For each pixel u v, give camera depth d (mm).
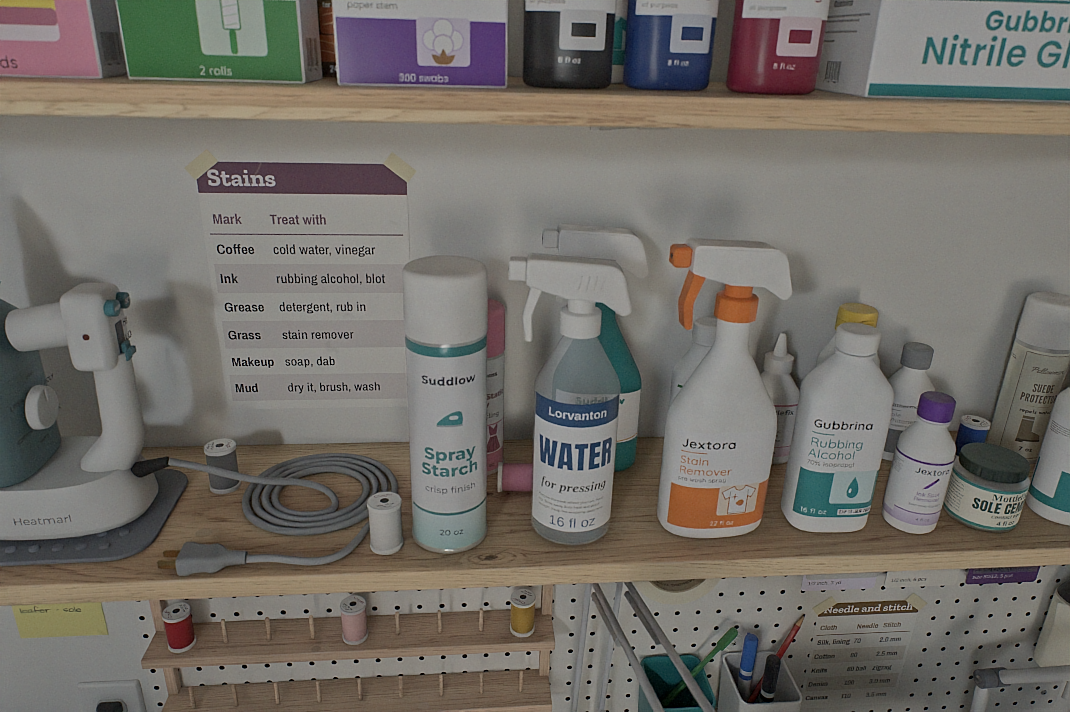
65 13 468
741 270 587
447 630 849
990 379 854
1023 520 707
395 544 635
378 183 710
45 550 620
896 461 676
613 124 477
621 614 904
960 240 787
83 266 715
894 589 928
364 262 737
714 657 943
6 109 442
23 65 474
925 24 512
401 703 868
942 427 649
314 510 690
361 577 612
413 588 620
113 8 507
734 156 733
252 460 768
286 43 487
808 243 773
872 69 521
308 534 653
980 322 825
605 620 680
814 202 757
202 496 706
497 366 718
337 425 801
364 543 647
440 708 863
